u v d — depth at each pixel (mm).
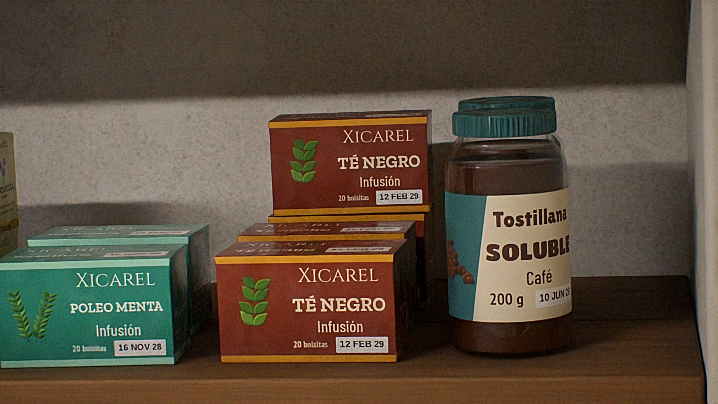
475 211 1240
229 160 1605
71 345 1282
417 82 1572
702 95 1153
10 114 1627
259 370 1249
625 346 1276
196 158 1608
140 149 1614
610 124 1554
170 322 1273
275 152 1445
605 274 1572
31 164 1630
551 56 1553
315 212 1448
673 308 1404
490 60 1561
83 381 1242
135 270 1271
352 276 1252
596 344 1287
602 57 1547
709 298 1165
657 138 1549
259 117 1596
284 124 1441
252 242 1321
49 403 1247
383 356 1255
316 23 1577
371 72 1576
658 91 1544
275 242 1316
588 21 1544
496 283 1241
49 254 1304
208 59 1595
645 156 1553
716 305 1163
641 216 1560
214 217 1613
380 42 1572
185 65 1598
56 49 1613
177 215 1618
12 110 1626
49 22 1611
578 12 1544
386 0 1566
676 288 1486
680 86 1540
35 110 1623
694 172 1347
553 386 1195
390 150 1436
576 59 1550
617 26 1541
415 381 1208
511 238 1235
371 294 1251
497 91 1563
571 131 1559
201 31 1592
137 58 1604
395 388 1210
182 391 1232
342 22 1574
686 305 1414
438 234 1588
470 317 1254
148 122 1610
